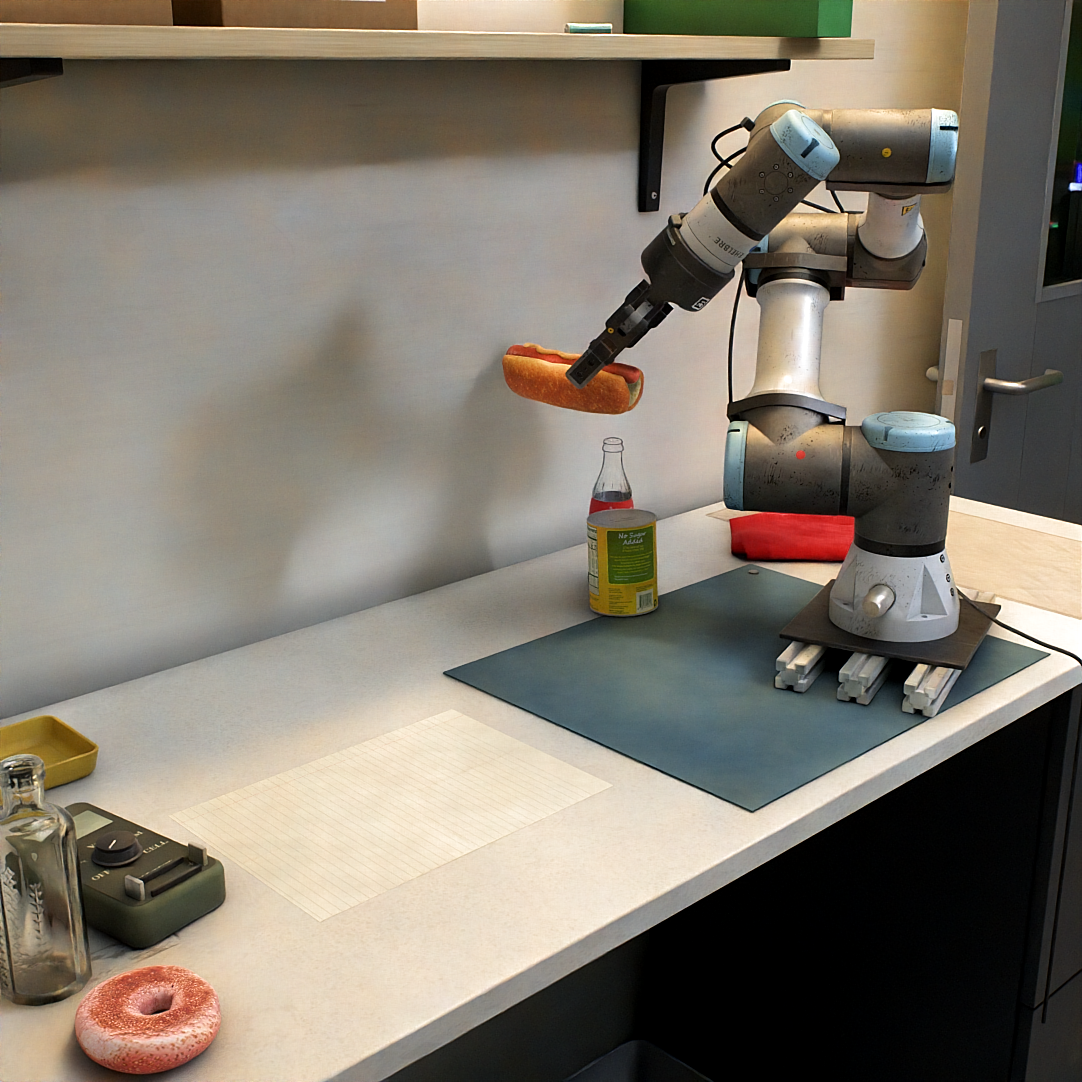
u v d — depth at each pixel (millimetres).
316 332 1511
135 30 1055
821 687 1403
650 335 1866
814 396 1432
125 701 1381
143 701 1381
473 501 1719
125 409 1382
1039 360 2272
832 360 2152
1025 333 2223
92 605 1405
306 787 1215
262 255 1446
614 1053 1826
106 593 1412
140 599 1440
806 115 1239
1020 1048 1662
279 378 1493
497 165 1628
